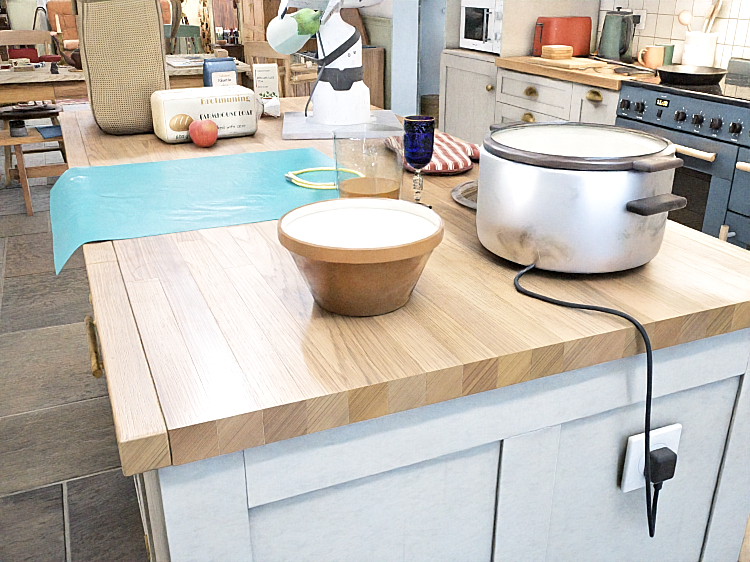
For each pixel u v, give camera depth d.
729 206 2.451
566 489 0.931
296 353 0.780
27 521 1.861
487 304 0.897
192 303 0.899
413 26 6.065
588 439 0.913
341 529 0.801
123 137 1.813
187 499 0.698
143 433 0.644
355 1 1.800
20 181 4.236
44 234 3.913
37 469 2.056
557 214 0.925
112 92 1.769
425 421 0.784
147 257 1.044
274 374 0.739
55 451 2.134
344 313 0.861
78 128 1.921
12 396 2.411
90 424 2.262
